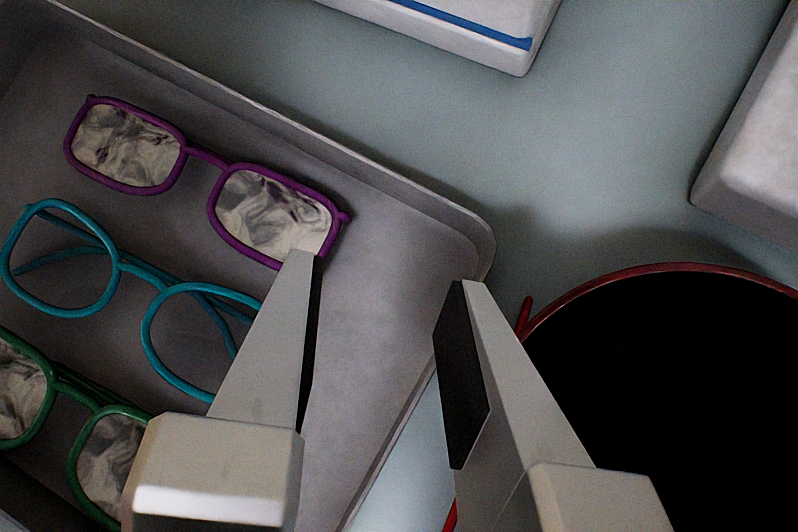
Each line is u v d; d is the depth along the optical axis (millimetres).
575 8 268
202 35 292
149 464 60
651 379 228
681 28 260
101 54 294
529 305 243
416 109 271
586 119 259
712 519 216
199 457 62
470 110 267
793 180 201
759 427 213
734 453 219
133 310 272
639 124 256
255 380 78
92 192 284
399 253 259
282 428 67
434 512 244
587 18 266
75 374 264
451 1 223
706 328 208
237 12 291
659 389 228
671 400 227
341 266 262
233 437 64
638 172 253
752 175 203
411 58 275
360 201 265
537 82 265
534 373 94
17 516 240
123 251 267
